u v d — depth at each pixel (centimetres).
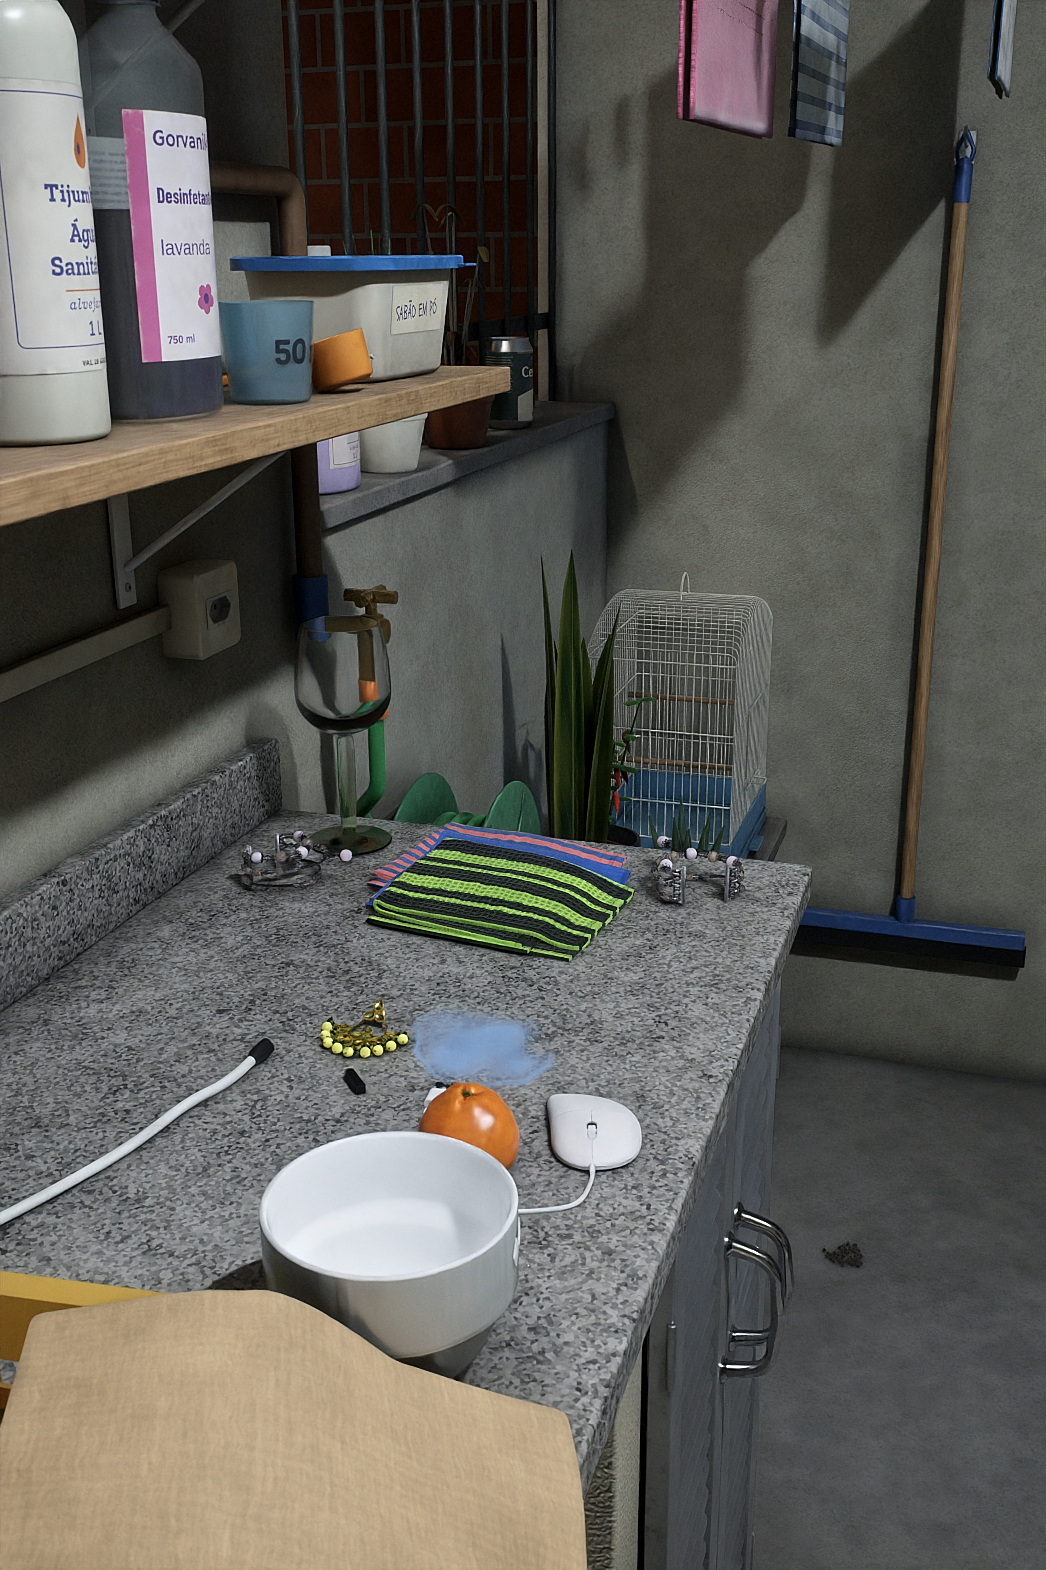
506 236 229.2
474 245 420.6
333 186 427.5
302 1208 76.8
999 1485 182.2
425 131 415.2
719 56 136.2
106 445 79.7
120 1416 58.4
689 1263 103.0
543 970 115.5
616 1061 102.5
